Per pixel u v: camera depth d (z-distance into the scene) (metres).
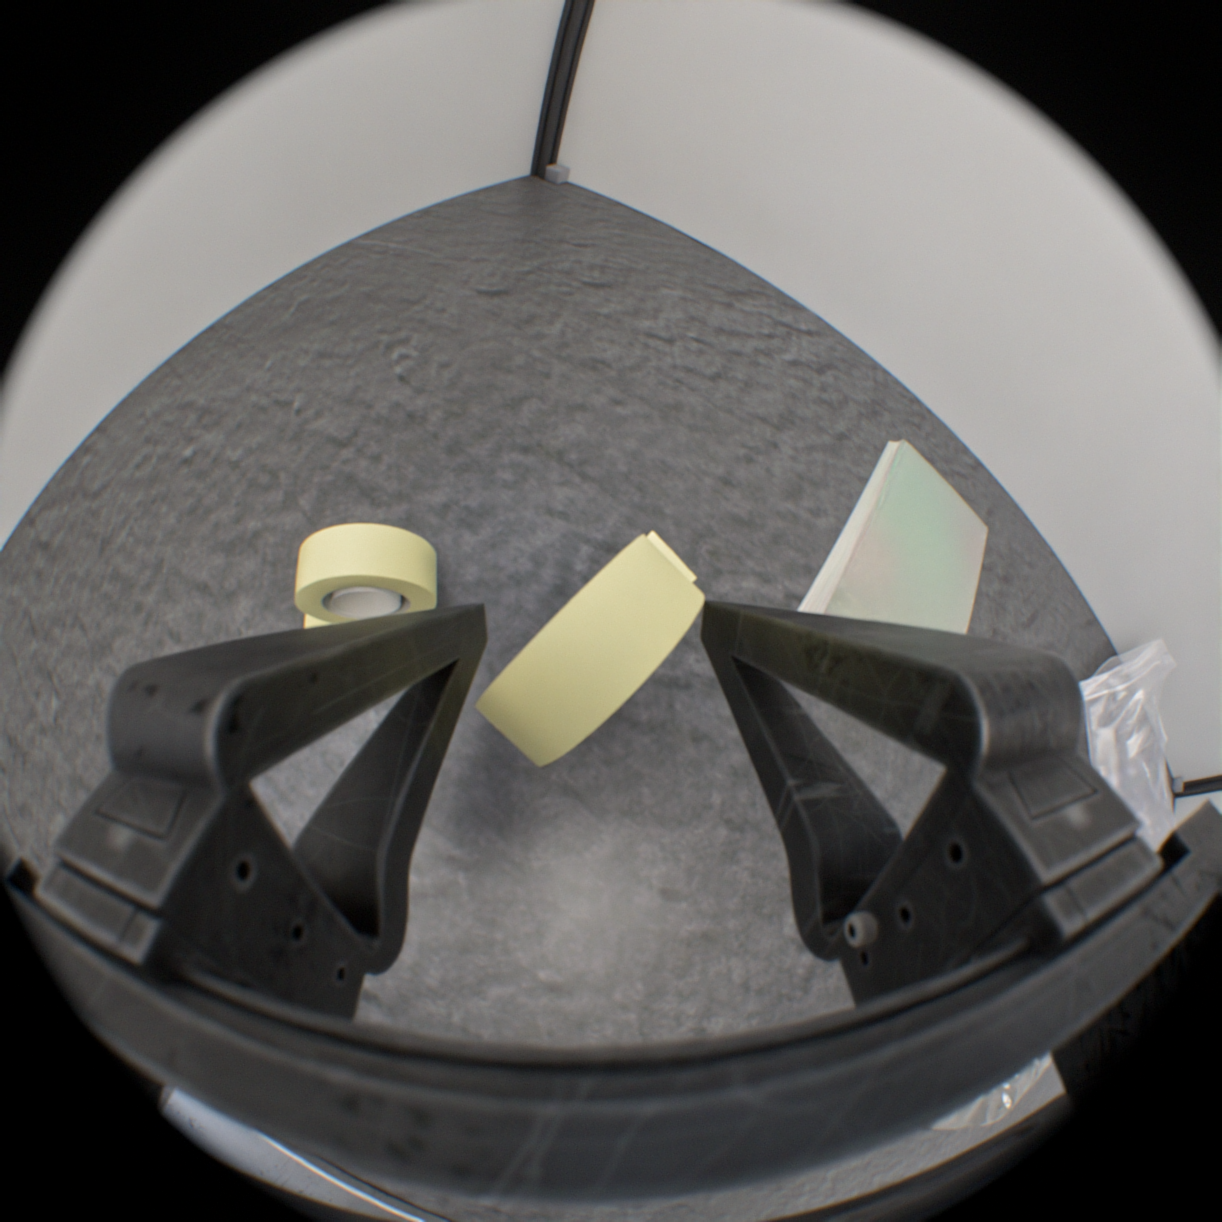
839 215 0.257
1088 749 0.286
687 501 0.240
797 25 0.124
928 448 0.325
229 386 0.196
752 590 0.233
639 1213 0.114
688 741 0.201
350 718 0.051
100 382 0.147
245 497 0.182
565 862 0.174
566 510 0.221
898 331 0.312
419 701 0.080
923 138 0.162
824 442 0.285
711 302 0.310
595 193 0.345
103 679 0.136
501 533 0.210
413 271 0.254
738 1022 0.165
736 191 0.285
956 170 0.168
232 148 0.112
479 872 0.165
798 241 0.298
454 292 0.253
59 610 0.133
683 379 0.270
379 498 0.200
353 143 0.178
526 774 0.181
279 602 0.175
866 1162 0.139
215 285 0.184
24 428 0.105
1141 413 0.194
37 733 0.112
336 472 0.198
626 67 0.209
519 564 0.207
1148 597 0.283
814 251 0.298
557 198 0.326
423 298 0.246
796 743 0.075
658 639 0.084
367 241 0.257
